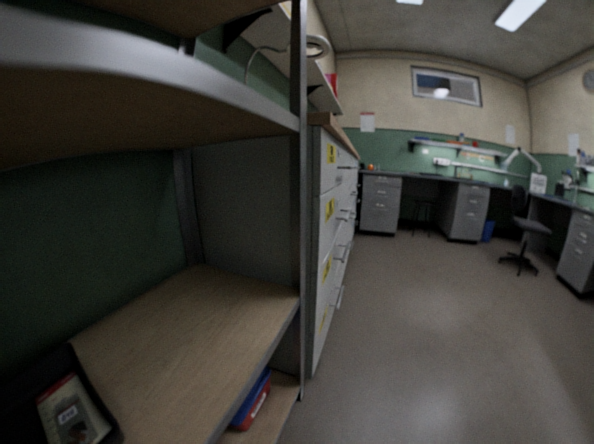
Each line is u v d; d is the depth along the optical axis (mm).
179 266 487
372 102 2451
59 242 178
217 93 131
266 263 502
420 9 1080
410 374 623
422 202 2152
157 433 99
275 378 552
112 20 139
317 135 377
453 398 438
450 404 418
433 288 1222
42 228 141
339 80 2500
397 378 618
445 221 2163
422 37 1586
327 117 359
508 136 1799
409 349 760
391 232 2281
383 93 2359
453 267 1475
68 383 80
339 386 621
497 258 1512
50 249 157
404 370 650
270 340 288
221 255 553
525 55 816
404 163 2545
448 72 1943
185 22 278
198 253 535
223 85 135
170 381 183
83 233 231
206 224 541
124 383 147
